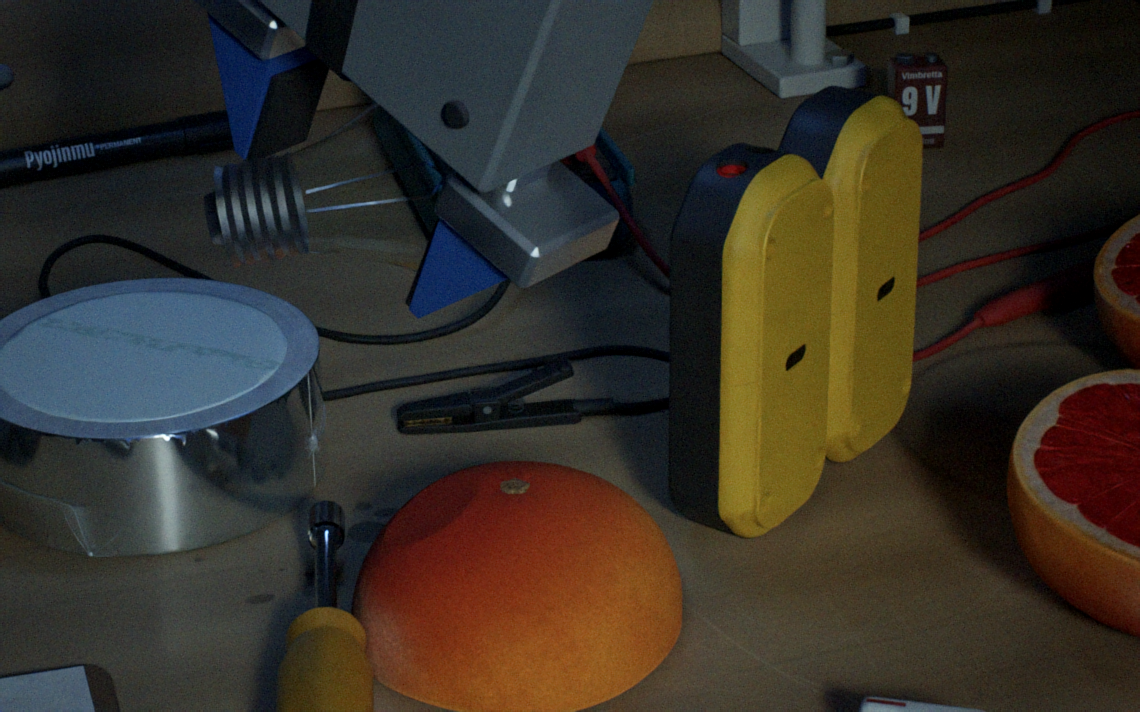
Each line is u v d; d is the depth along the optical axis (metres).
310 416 0.929
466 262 0.563
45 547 0.913
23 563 0.903
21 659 0.846
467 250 0.561
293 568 0.891
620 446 0.958
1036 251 1.094
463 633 0.794
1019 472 0.806
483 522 0.809
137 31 1.252
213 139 1.247
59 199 1.211
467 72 0.532
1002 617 0.834
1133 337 0.936
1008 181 1.170
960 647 0.820
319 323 1.071
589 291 1.085
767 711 0.794
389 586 0.813
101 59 1.252
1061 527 0.784
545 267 0.548
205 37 1.263
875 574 0.864
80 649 0.850
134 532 0.899
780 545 0.886
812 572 0.868
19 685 0.823
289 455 0.919
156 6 1.249
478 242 0.552
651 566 0.817
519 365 1.020
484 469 0.839
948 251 1.102
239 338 0.950
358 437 0.977
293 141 0.616
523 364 1.020
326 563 0.856
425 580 0.805
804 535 0.891
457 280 0.567
